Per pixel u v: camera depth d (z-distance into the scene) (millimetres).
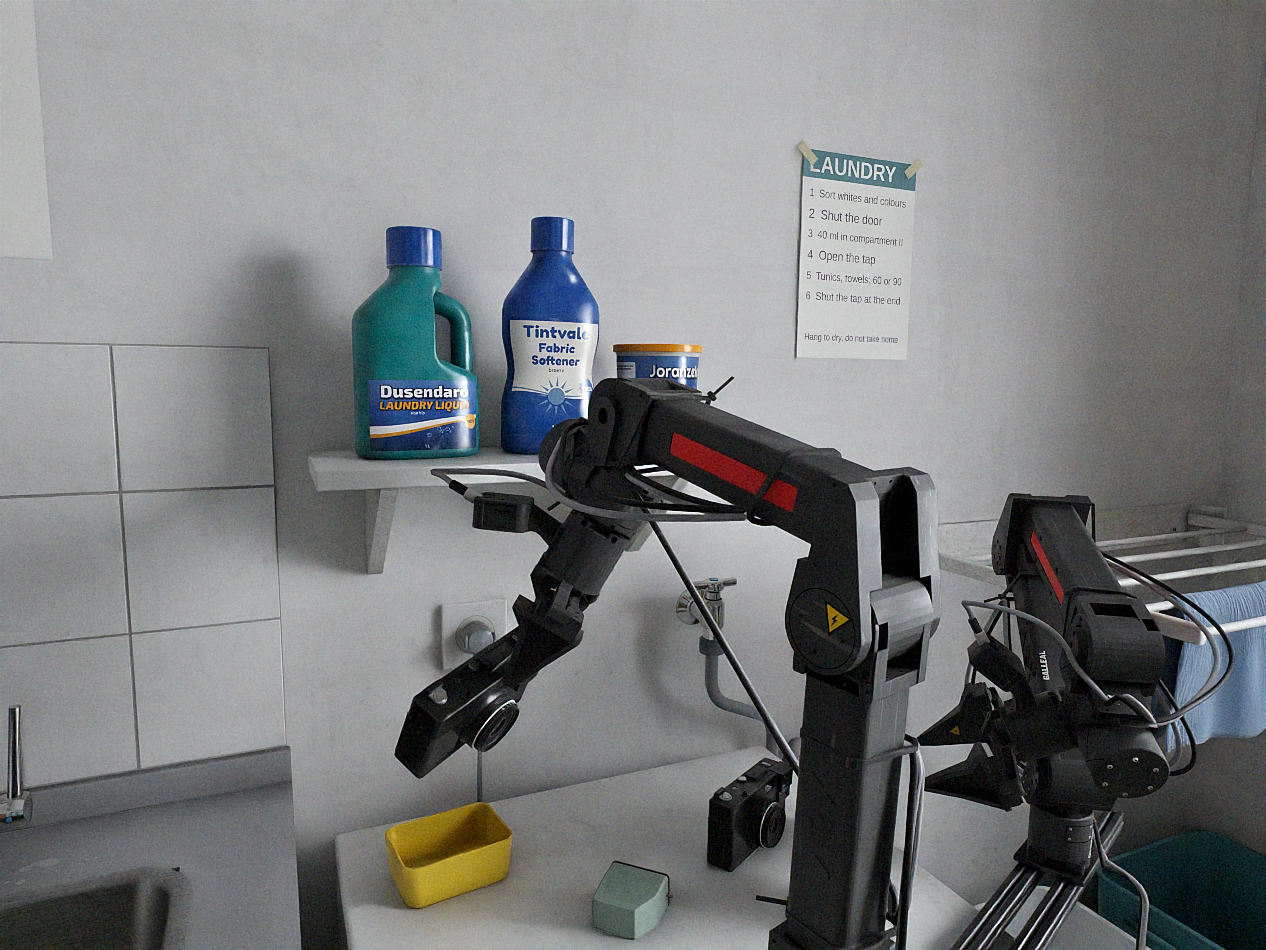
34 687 841
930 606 499
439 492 1000
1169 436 1575
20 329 808
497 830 899
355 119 912
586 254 1043
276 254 895
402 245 831
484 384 1008
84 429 832
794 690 1266
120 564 860
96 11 803
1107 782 720
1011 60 1299
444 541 1010
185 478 876
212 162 859
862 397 1254
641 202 1066
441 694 633
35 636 836
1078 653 745
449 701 634
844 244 1203
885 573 498
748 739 1240
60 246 814
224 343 884
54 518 831
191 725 906
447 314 876
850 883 499
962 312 1319
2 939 727
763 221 1145
